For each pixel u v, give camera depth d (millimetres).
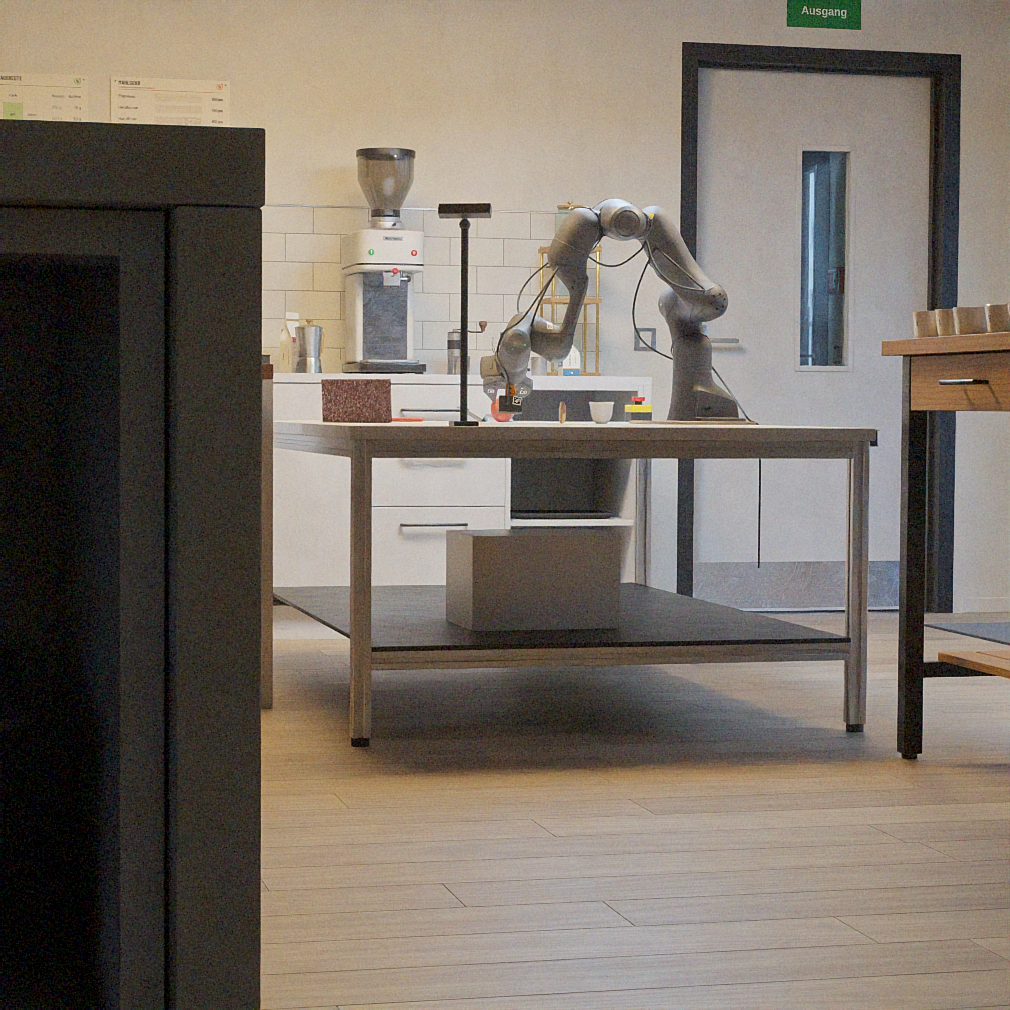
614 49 8616
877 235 9010
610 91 8619
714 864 4023
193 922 904
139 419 915
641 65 8643
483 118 8511
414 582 7862
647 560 7371
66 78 8146
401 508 7840
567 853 4113
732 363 8894
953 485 9007
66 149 879
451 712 5997
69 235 906
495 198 8534
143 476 917
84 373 1147
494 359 6449
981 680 6788
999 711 6093
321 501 7775
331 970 3249
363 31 8393
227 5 8274
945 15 8919
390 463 7825
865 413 9030
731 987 3169
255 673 905
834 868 3995
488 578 5768
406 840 4225
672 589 8761
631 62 8633
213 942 906
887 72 8948
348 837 4251
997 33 8973
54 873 1344
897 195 9022
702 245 8845
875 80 8980
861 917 3612
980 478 9037
